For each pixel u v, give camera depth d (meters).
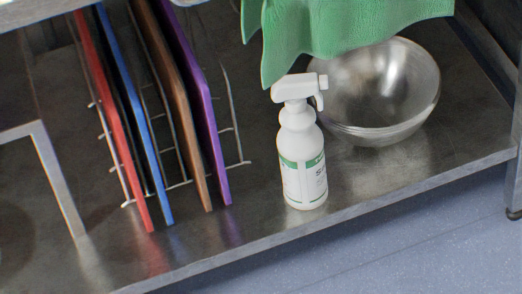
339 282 1.937
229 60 2.023
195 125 1.798
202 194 1.704
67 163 1.847
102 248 1.714
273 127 1.897
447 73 1.983
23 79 1.562
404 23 1.494
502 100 1.931
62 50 2.058
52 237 1.731
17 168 1.841
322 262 1.970
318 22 1.419
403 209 2.054
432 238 2.003
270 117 1.915
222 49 2.045
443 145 1.857
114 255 1.704
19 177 1.826
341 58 1.912
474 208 2.051
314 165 1.682
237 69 2.005
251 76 1.991
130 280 1.668
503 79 2.046
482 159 1.836
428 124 1.893
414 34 2.061
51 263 1.693
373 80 1.933
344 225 2.030
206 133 1.667
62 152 1.866
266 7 1.361
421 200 2.068
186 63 1.615
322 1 1.390
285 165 1.685
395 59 1.920
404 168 1.823
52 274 1.677
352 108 1.907
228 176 1.819
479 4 2.163
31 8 1.167
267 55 1.389
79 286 1.661
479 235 2.004
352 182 1.804
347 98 1.915
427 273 1.946
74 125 1.912
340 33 1.435
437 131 1.881
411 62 1.904
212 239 1.724
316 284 1.935
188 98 1.659
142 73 1.942
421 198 2.072
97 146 1.875
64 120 1.922
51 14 1.186
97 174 1.828
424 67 1.881
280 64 1.427
